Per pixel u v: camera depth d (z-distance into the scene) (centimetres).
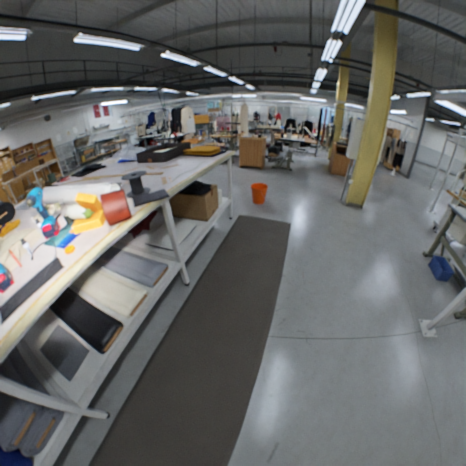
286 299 147.7
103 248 66.1
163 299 145.5
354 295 146.8
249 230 226.8
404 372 85.5
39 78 319.3
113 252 139.6
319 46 247.2
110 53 545.5
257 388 92.7
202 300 146.1
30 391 30.4
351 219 253.4
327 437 64.0
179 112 541.8
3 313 30.9
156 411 76.5
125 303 101.1
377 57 147.8
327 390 87.8
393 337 109.6
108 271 129.0
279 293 152.9
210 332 123.6
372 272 167.8
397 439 50.9
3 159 305.2
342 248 199.8
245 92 1062.8
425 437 44.5
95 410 60.1
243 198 301.3
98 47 471.7
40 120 403.2
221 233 222.5
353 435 61.6
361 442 56.7
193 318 132.3
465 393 53.8
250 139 396.6
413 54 486.4
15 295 37.6
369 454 49.3
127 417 69.7
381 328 117.8
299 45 257.6
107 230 71.6
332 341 115.2
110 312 100.2
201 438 66.8
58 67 364.8
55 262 53.0
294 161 521.5
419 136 404.1
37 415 31.7
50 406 35.7
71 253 58.6
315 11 424.4
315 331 123.0
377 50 141.4
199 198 173.2
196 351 111.4
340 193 332.9
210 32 693.0
